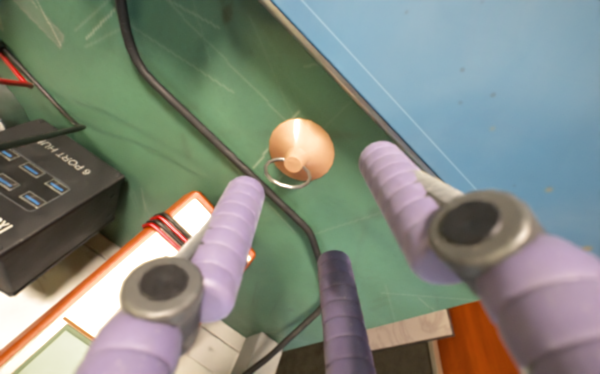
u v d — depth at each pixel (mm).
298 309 282
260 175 196
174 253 186
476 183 130
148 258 176
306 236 217
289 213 199
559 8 89
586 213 122
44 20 177
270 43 143
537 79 101
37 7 173
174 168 219
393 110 122
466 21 98
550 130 109
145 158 223
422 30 103
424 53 107
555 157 113
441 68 108
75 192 201
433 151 127
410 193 55
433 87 113
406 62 110
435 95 114
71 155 217
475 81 107
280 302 285
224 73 160
